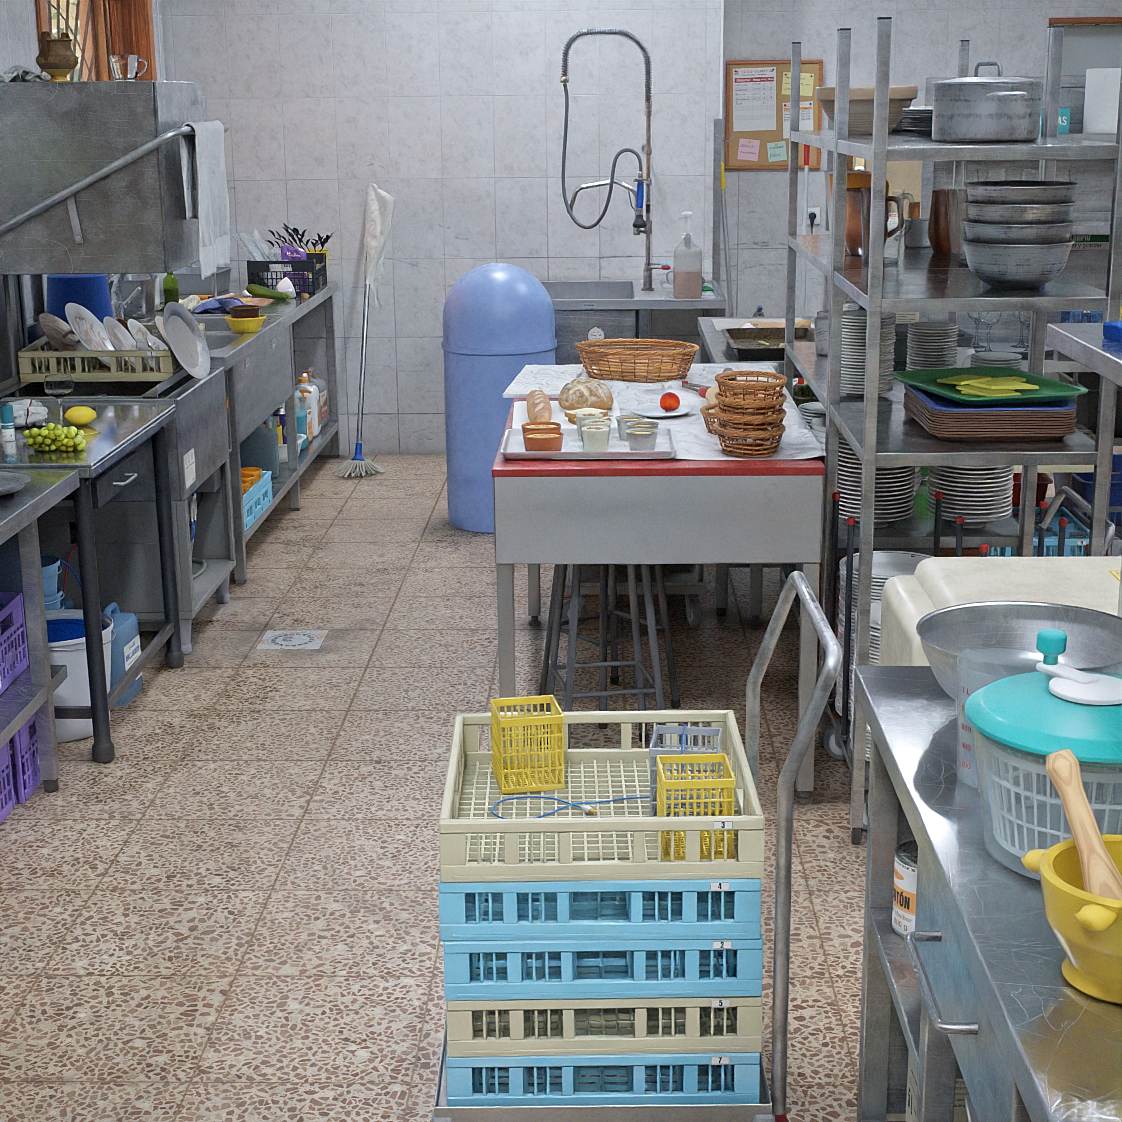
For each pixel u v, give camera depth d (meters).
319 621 5.999
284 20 8.271
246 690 5.308
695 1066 2.808
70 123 5.218
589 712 3.170
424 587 6.400
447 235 8.507
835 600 4.634
